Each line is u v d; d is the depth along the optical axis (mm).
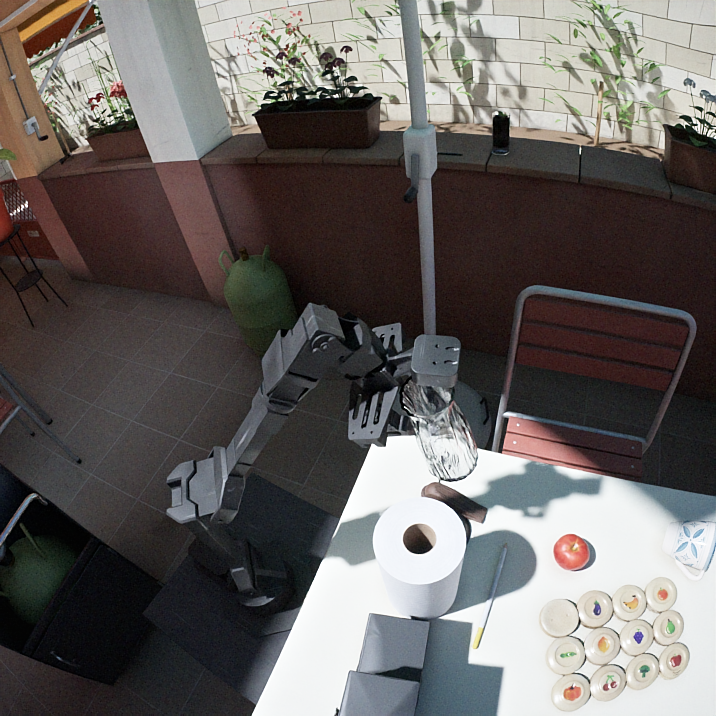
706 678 508
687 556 632
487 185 1492
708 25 2051
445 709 606
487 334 1996
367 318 2246
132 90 1706
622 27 2428
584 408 1791
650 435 1159
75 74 4716
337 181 1732
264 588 833
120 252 2712
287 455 1877
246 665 813
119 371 2410
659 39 2330
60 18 2450
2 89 1974
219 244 2240
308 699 648
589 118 3141
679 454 1559
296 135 1700
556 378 1920
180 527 1715
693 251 1294
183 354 2415
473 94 3429
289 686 666
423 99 926
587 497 805
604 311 1032
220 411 2097
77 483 1930
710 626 571
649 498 774
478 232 1645
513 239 1602
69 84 4877
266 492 1084
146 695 1271
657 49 2405
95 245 2773
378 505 873
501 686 615
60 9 2315
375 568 789
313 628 731
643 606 629
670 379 1046
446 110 3634
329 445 1879
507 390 1280
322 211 1873
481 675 634
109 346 2581
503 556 756
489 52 3102
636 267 1450
